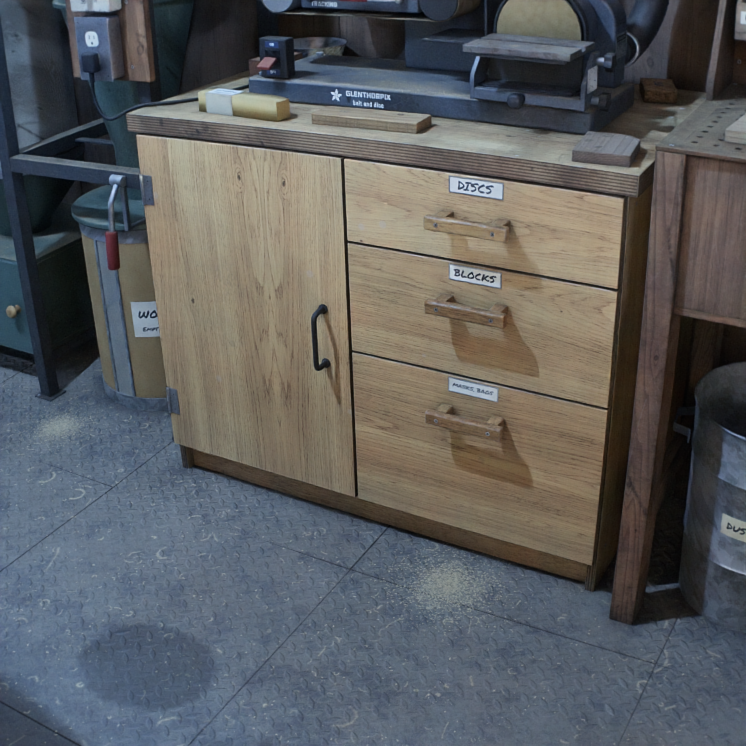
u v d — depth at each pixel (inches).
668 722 63.79
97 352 113.12
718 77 66.99
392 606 75.19
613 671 68.22
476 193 65.77
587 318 65.65
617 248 62.60
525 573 77.90
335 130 70.16
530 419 71.06
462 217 67.06
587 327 65.92
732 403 74.13
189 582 78.20
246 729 64.90
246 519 85.22
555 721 64.54
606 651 69.98
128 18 77.82
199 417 87.40
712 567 70.07
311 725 65.10
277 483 88.34
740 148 56.59
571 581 76.81
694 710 64.53
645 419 64.74
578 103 65.74
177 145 76.20
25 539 83.31
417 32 77.60
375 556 80.44
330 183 70.98
